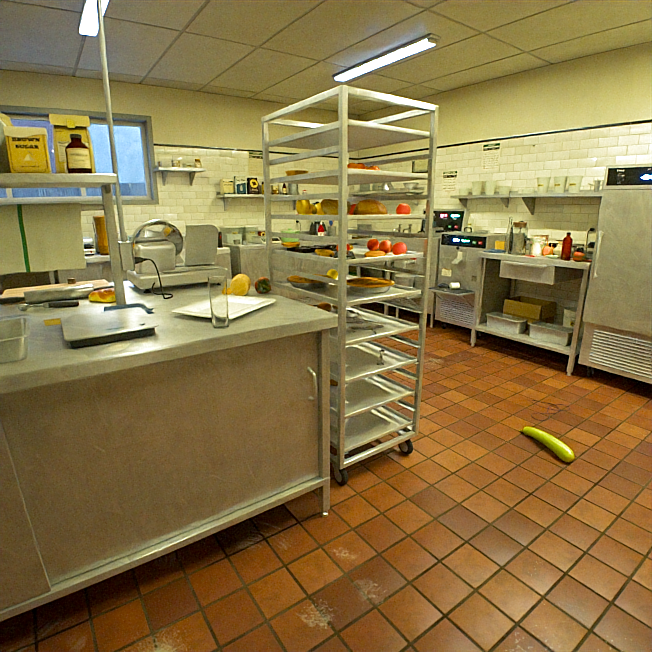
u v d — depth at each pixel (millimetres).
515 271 3382
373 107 5136
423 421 2525
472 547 1559
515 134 3848
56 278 3986
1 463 996
